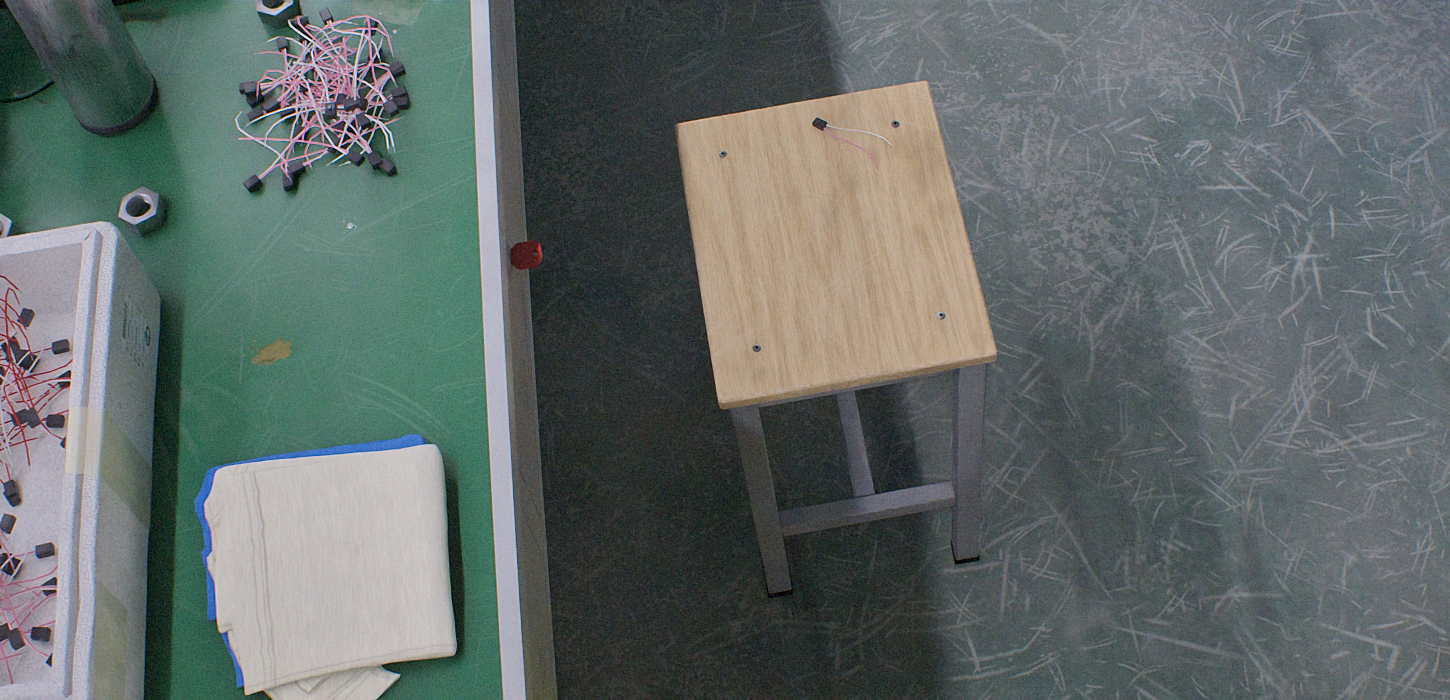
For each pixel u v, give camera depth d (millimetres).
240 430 1253
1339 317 2064
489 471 1219
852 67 2305
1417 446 1974
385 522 1180
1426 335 2041
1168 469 1992
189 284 1319
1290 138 2191
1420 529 1926
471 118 1368
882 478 2021
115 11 1334
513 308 1360
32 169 1389
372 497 1190
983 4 2336
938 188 1659
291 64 1413
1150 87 2248
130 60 1358
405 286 1299
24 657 1158
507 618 1165
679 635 1952
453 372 1260
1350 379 2023
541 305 2174
